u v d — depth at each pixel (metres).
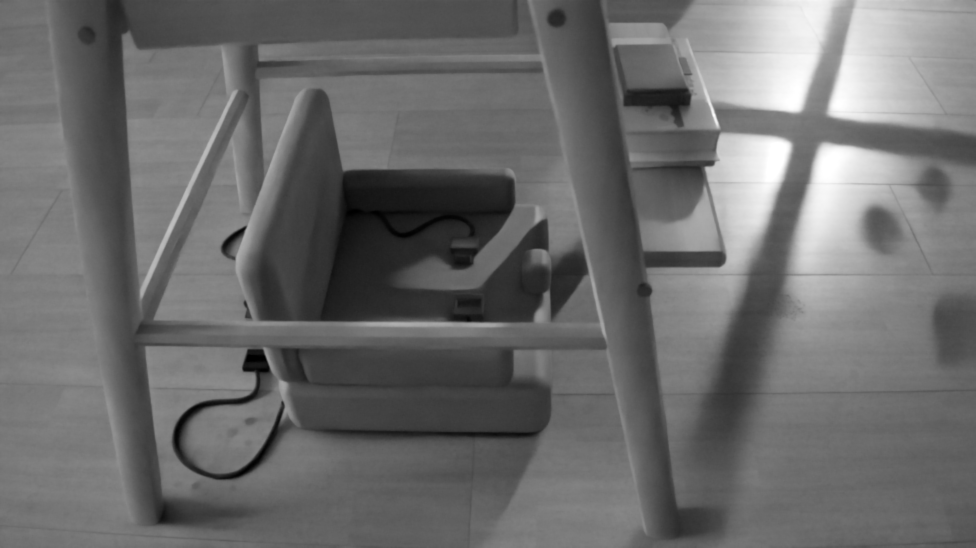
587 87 0.511
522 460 0.861
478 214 1.000
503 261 0.940
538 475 0.847
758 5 1.576
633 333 0.631
